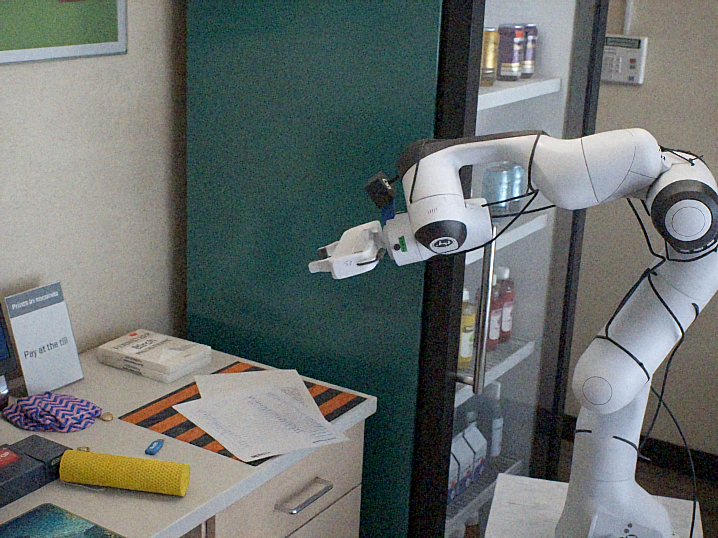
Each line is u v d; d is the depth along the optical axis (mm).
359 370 2272
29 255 2151
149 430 1981
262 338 2391
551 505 2113
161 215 2459
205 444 1935
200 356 2261
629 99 3698
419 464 2246
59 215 2197
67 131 2172
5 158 2054
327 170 2200
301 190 2245
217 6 2251
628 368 1800
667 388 3861
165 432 1974
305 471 2037
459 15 1973
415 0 2012
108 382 2177
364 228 2026
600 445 1899
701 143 3605
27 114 2078
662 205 1675
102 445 1916
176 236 2517
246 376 2233
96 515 1691
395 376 2228
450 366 2173
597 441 1901
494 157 1827
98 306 2343
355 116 2137
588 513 1927
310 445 1951
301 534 2070
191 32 2302
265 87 2234
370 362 2253
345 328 2266
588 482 1927
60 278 2233
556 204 1772
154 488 1743
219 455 1900
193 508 1724
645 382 1836
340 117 2155
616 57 3660
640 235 3786
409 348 2194
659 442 3915
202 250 2424
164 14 2341
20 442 1820
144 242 2428
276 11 2178
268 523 1962
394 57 2062
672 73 3603
